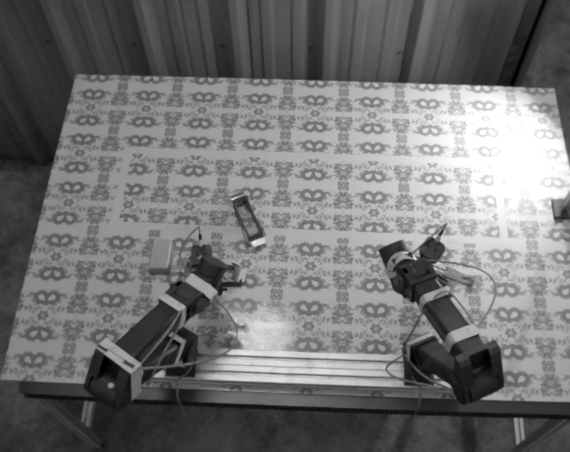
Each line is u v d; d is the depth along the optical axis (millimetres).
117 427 2520
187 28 2349
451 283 1830
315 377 1674
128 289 1827
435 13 2226
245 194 1969
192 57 2471
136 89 2159
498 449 2472
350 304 1803
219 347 1748
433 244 1557
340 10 2242
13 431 2513
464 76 2476
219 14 2287
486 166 2010
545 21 2187
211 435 2505
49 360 1733
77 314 1793
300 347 1747
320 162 2021
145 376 1432
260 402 1682
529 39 2296
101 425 2524
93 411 2353
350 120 2095
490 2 2173
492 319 1779
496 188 1973
